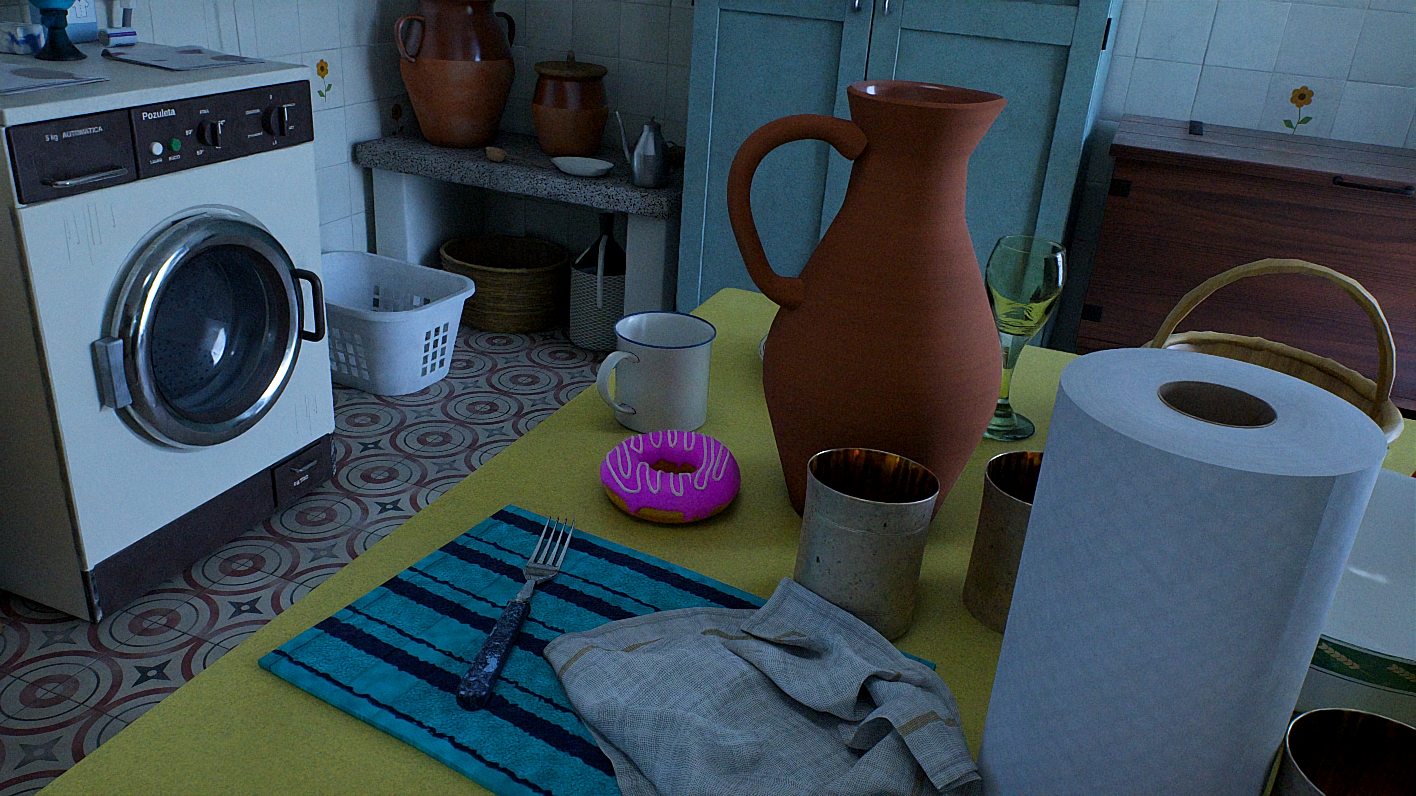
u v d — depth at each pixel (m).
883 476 0.705
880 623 0.661
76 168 1.588
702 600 0.694
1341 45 2.444
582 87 2.951
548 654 0.623
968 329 0.715
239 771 0.542
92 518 1.752
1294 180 2.120
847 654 0.597
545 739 0.571
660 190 2.771
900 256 0.701
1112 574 0.436
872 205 0.706
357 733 0.571
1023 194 2.375
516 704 0.594
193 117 1.761
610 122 3.183
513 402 2.752
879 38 2.365
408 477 2.370
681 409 0.905
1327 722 0.496
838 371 0.710
